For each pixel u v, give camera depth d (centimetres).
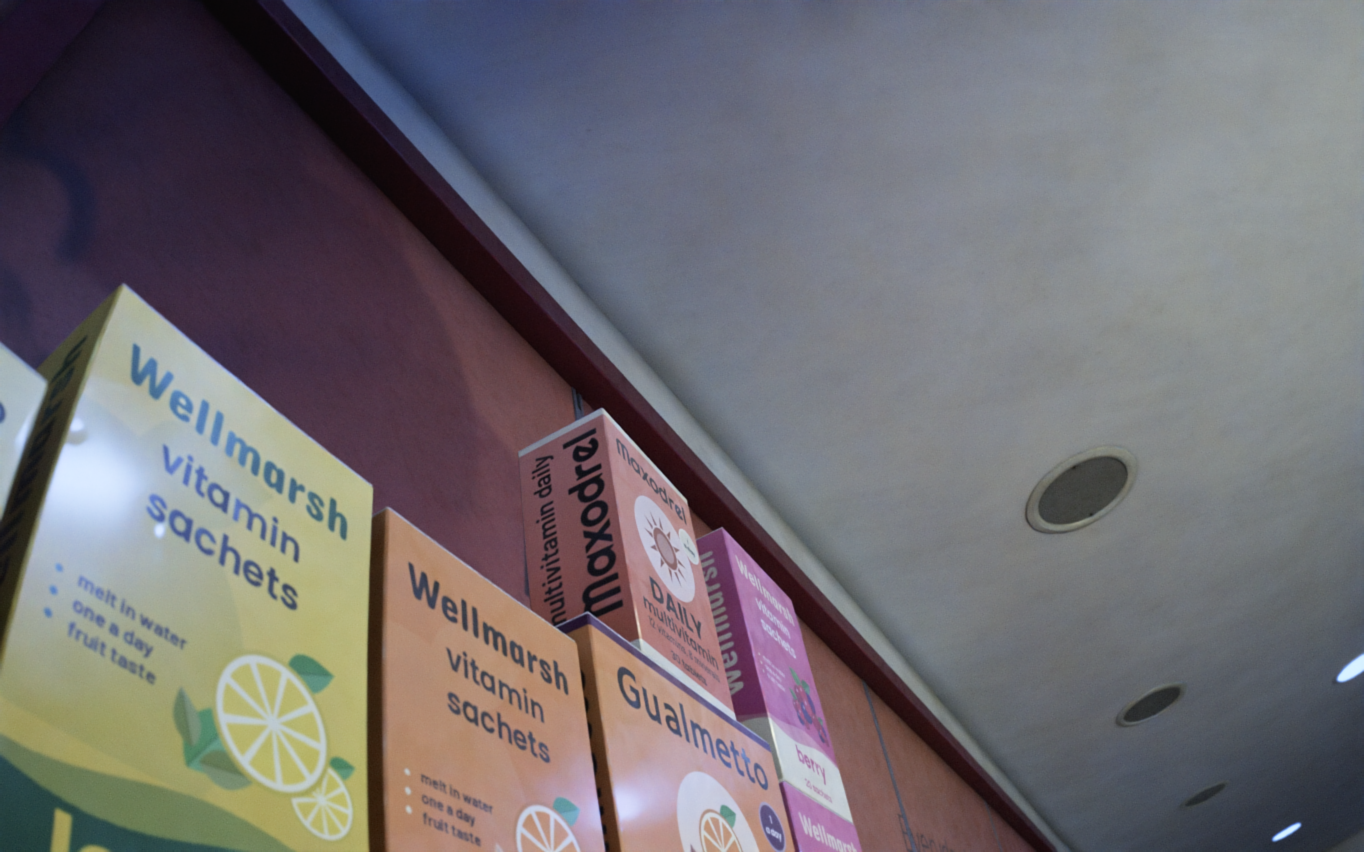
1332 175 132.2
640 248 125.7
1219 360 158.7
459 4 98.9
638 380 131.6
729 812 32.3
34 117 47.7
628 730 29.0
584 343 108.3
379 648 21.1
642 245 125.4
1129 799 323.0
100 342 16.8
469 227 93.9
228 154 67.0
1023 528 182.6
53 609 13.1
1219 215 135.3
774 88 112.4
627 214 121.8
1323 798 436.4
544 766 24.1
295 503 20.3
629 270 127.8
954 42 110.7
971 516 176.8
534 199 118.1
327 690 18.3
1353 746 374.4
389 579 22.4
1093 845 357.7
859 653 159.9
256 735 15.9
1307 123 124.4
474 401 86.5
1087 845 355.1
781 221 126.0
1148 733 277.0
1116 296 144.1
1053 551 190.3
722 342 138.8
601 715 28.1
